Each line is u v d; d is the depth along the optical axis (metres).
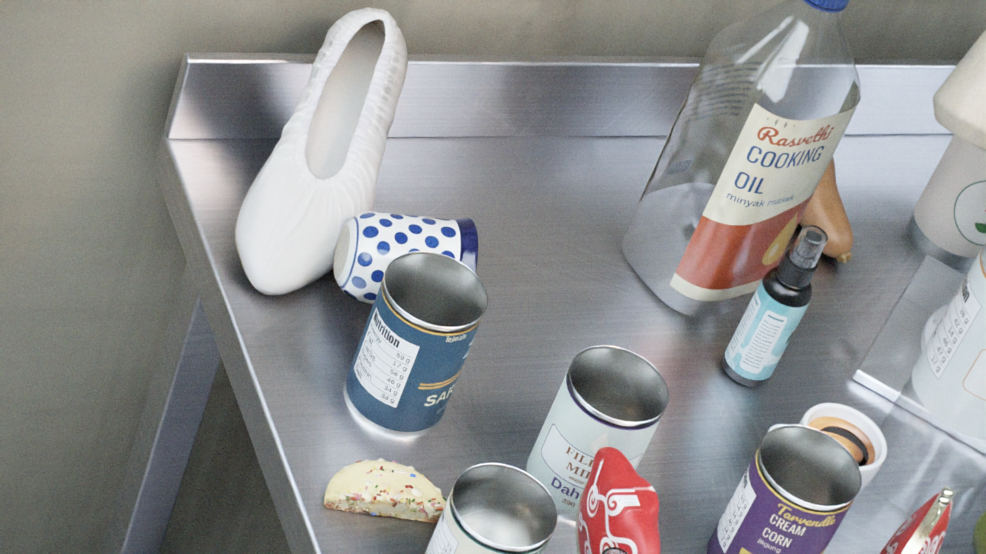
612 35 2.091
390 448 1.773
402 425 1.776
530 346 1.893
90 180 2.011
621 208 2.045
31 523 2.299
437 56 1.984
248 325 1.820
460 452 1.791
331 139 1.904
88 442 2.243
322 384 1.799
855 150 2.200
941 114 1.699
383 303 1.727
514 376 1.864
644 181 2.080
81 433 2.231
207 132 1.949
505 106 2.040
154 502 2.150
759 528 1.721
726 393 1.920
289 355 1.811
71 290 2.095
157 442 2.093
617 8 2.070
